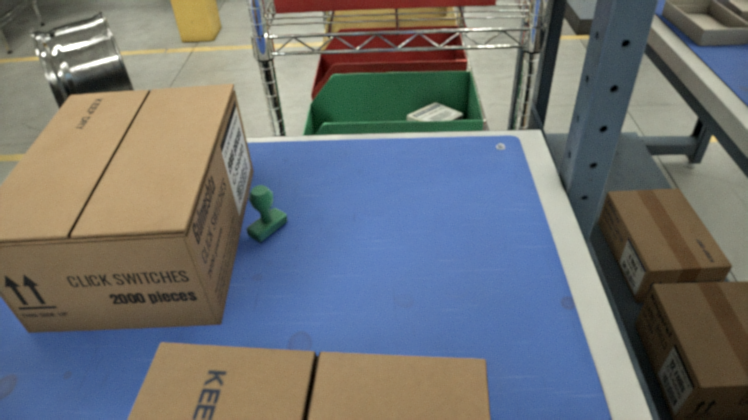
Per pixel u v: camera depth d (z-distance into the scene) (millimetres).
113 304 496
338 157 727
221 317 524
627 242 1453
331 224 626
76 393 469
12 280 470
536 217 620
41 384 477
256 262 585
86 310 501
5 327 528
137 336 515
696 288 1243
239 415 290
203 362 317
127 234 439
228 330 517
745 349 1110
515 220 618
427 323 514
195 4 3038
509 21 3233
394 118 1283
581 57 2836
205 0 3033
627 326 1362
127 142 540
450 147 734
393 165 708
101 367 489
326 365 312
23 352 504
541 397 450
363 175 694
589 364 472
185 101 599
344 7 900
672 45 897
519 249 583
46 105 2693
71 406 459
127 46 3205
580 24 3001
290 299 544
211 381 307
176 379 309
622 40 524
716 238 1783
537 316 514
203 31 3145
